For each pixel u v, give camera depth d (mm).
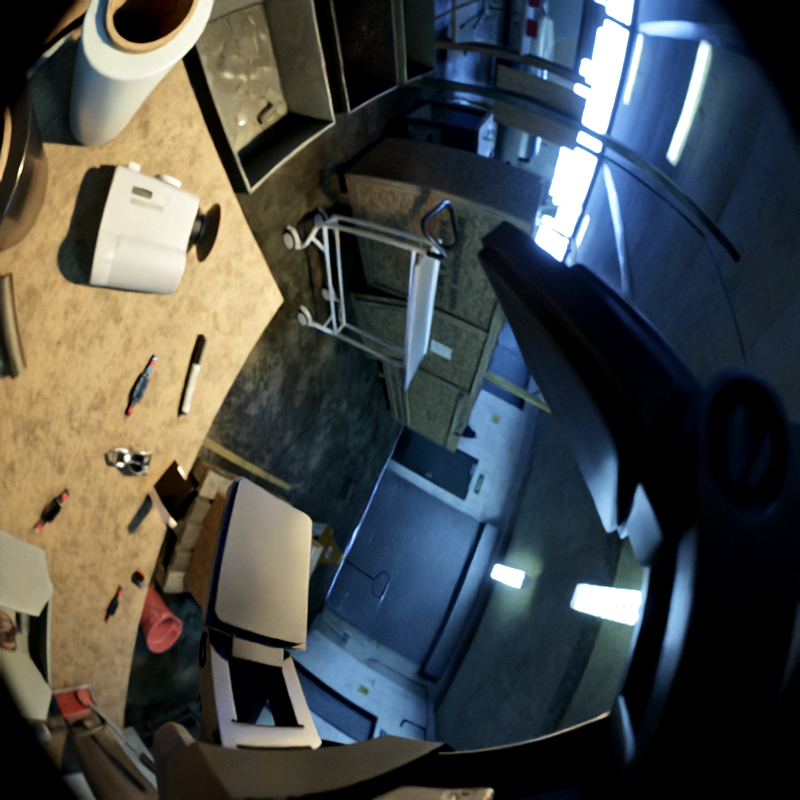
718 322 1001
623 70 2469
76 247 138
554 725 1254
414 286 1269
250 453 1835
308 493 2983
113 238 166
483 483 6082
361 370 3292
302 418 2398
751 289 586
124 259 189
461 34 1097
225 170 552
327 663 4087
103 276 175
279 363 1862
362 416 3847
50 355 135
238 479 73
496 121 1430
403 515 5929
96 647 186
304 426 2474
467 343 2399
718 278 976
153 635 920
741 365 729
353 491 4619
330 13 439
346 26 696
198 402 452
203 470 1311
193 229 282
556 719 1287
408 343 1519
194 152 257
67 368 169
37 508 112
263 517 73
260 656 51
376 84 935
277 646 56
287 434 2243
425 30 890
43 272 95
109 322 228
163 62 60
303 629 64
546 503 3978
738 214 596
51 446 149
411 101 1976
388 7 584
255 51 452
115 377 260
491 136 1994
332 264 2035
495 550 5510
